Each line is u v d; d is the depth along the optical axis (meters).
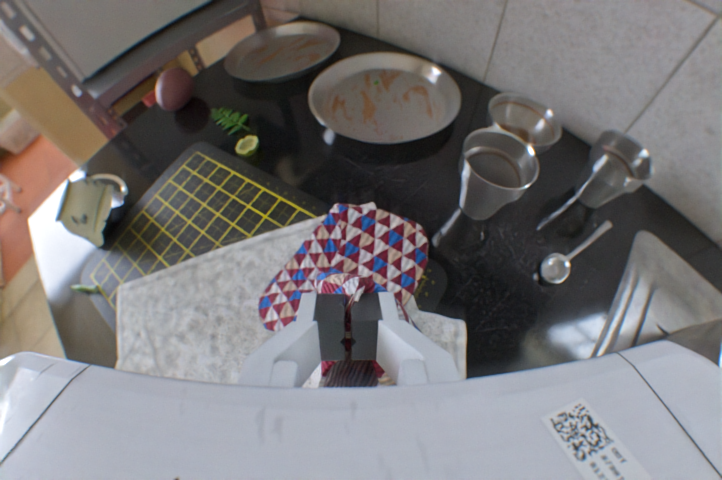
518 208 0.281
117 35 0.396
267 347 0.073
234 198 0.302
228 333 0.223
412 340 0.076
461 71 0.384
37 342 1.071
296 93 0.380
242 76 0.412
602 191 0.244
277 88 0.389
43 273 0.281
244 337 0.224
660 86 0.205
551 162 0.306
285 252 0.266
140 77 0.425
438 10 0.329
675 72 0.185
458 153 0.316
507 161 0.247
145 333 0.221
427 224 0.279
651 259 0.242
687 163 0.227
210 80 0.419
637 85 0.223
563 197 0.284
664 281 0.234
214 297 0.251
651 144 0.250
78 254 0.289
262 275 0.258
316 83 0.359
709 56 0.153
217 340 0.221
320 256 0.259
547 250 0.259
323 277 0.128
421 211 0.285
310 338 0.083
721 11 0.126
